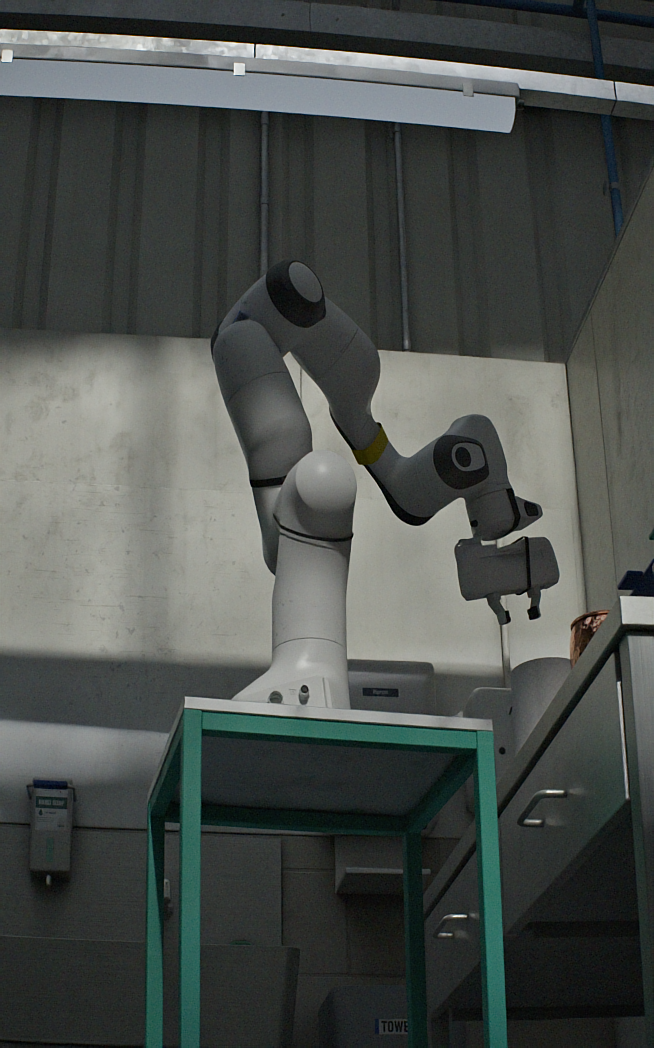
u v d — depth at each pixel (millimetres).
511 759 3784
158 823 2341
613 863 2114
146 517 4047
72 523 4010
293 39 4633
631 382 3825
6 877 3632
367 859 3779
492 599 2693
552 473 4273
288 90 3356
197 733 2038
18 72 3273
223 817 2371
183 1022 1893
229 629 3965
